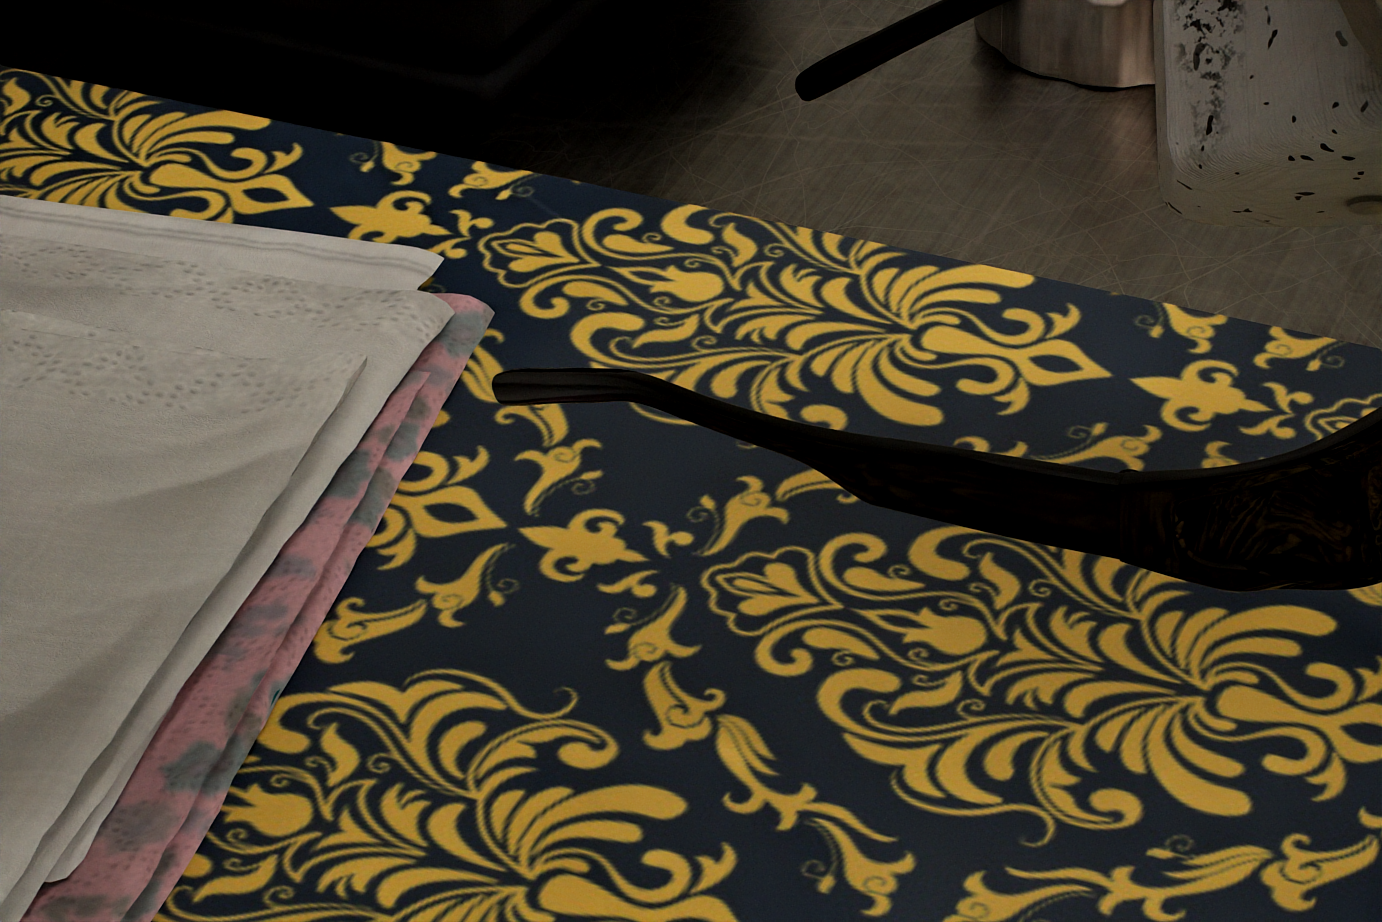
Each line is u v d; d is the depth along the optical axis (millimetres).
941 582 576
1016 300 640
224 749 543
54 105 703
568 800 536
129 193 676
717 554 583
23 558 564
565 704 554
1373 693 551
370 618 572
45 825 510
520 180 676
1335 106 431
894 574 578
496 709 553
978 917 514
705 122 694
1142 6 692
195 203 673
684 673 559
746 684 557
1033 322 635
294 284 634
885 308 639
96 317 623
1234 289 644
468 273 651
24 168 684
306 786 539
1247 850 523
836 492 596
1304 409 612
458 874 523
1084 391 617
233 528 564
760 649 563
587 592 576
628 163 682
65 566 562
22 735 528
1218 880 518
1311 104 434
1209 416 611
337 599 576
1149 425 609
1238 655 559
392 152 685
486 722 551
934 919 513
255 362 605
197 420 593
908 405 615
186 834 528
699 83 706
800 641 565
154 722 537
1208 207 462
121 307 626
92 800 522
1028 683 555
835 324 635
